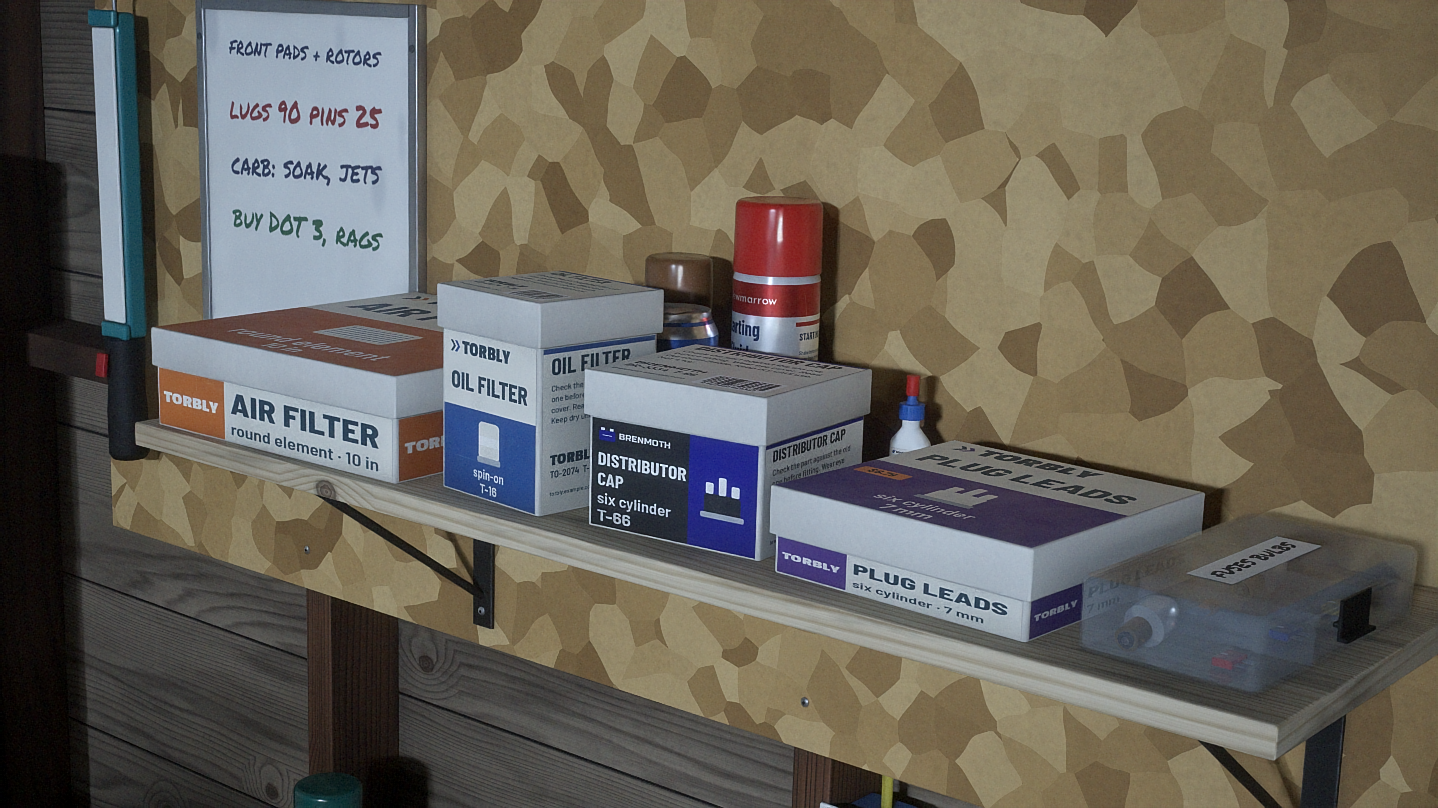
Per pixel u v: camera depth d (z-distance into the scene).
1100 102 1.328
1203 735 1.008
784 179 1.506
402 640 2.027
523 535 1.307
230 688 2.231
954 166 1.408
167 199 2.009
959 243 1.414
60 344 2.196
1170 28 1.288
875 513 1.153
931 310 1.437
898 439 1.399
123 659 2.362
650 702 1.814
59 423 2.385
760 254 1.420
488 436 1.355
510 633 1.772
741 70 1.518
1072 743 1.412
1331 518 1.265
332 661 1.965
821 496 1.182
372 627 1.999
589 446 1.349
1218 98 1.274
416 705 2.027
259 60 1.871
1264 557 1.121
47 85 2.296
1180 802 1.363
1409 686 1.247
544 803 1.924
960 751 1.475
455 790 2.007
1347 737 1.278
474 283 1.372
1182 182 1.298
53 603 2.416
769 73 1.501
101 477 2.338
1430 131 1.191
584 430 1.344
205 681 2.260
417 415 1.410
